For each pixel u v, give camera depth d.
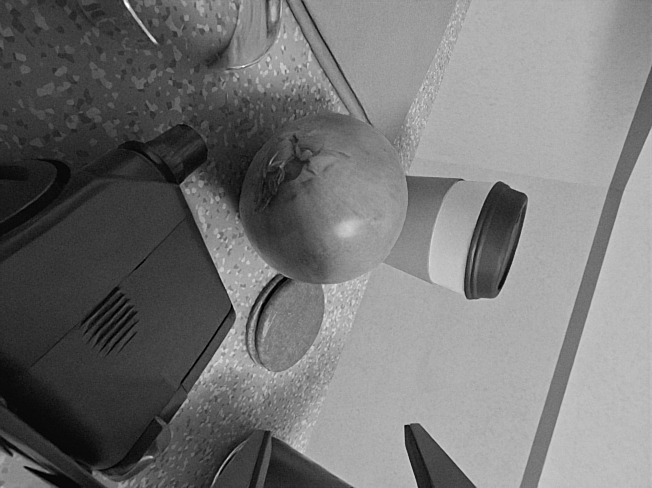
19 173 0.097
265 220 0.155
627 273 0.648
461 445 0.681
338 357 0.326
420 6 0.268
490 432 0.668
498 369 0.689
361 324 0.822
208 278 0.127
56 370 0.085
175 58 0.148
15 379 0.080
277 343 0.228
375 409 0.761
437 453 0.123
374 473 0.729
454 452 0.683
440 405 0.713
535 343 0.676
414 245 0.216
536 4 0.403
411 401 0.737
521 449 0.643
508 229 0.193
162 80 0.146
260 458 0.126
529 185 0.754
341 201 0.147
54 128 0.122
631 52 0.416
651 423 0.584
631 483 0.575
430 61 0.305
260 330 0.216
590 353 0.639
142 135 0.145
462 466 0.672
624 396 0.606
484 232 0.195
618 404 0.606
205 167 0.172
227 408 0.225
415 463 0.123
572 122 0.560
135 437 0.108
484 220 0.196
